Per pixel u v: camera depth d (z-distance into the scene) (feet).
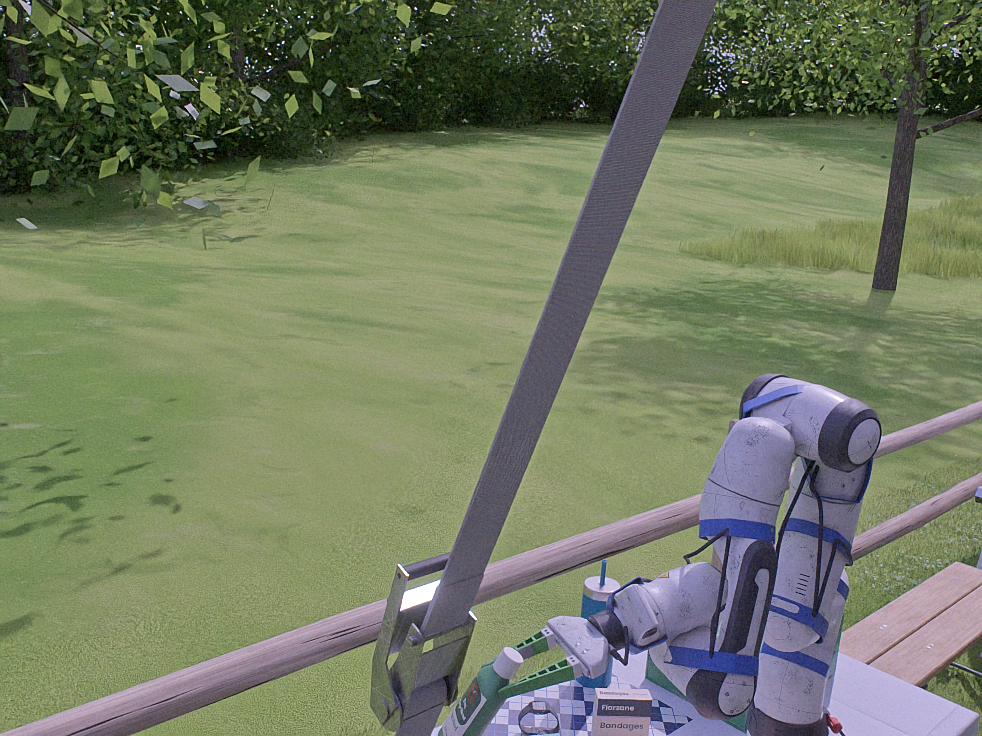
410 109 128.135
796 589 4.546
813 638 4.520
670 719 5.570
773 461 4.175
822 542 4.575
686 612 4.215
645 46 1.722
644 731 5.161
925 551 14.898
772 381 4.551
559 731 5.376
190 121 93.536
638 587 4.081
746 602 4.081
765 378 4.584
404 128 128.847
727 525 4.171
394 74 127.248
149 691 5.325
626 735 5.161
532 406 2.160
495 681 3.984
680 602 4.218
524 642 4.237
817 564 4.479
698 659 4.126
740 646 4.079
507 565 7.326
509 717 5.483
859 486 4.539
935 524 16.168
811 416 4.251
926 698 6.001
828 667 4.831
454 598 2.428
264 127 95.005
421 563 2.464
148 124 87.033
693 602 4.226
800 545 4.621
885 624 9.092
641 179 1.939
